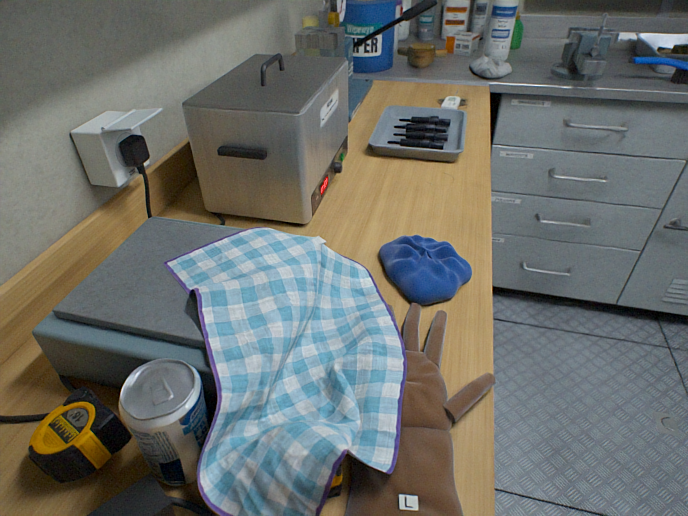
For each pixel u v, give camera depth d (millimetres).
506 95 1396
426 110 1127
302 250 578
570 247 1651
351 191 870
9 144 543
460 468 440
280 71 807
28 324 587
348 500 413
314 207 779
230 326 473
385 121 1105
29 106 562
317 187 779
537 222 1626
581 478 1310
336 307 617
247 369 432
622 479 1304
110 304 498
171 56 822
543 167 1500
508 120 1440
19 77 543
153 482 405
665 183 1427
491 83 1364
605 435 1413
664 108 1303
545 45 1685
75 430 430
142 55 747
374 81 1404
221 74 1002
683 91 1253
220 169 744
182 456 409
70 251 638
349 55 1232
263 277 515
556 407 1496
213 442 406
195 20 877
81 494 431
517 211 1621
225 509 382
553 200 1560
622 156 1414
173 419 372
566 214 1578
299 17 1412
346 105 903
